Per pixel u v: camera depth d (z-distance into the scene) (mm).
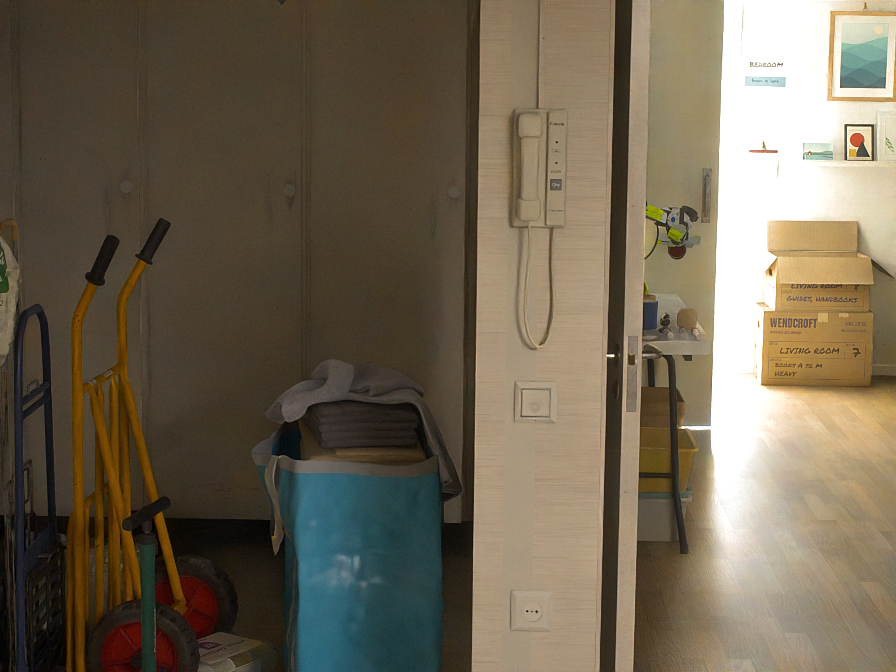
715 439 8173
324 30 5967
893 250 9771
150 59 5995
